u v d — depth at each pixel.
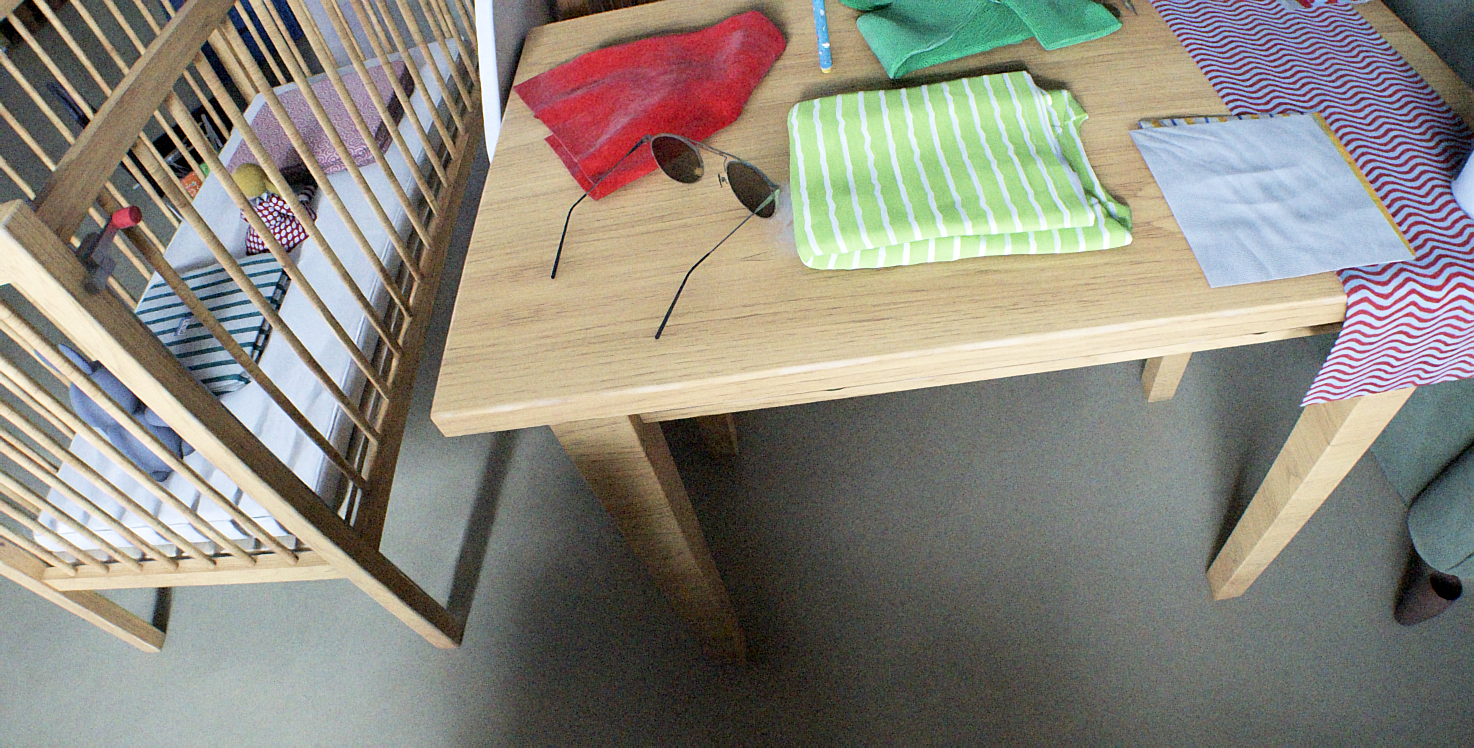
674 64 0.751
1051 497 1.259
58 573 1.110
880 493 1.316
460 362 0.596
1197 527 1.183
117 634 1.269
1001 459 1.314
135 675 1.318
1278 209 0.553
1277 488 0.891
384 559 1.094
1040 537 1.224
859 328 0.554
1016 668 1.115
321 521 0.960
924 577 1.221
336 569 1.054
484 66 0.782
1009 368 0.671
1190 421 1.290
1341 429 0.739
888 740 1.089
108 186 1.358
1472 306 0.496
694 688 1.178
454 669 1.249
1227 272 0.528
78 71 3.207
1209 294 0.522
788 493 1.344
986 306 0.547
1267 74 0.647
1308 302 0.505
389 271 1.315
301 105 1.586
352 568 1.031
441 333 1.693
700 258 0.617
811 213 0.597
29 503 1.120
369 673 1.264
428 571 1.363
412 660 1.268
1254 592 1.105
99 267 0.637
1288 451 0.856
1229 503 1.194
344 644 1.302
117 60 1.383
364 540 1.065
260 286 1.271
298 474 1.062
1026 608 1.164
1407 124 0.587
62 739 1.258
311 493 0.949
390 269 1.319
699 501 1.362
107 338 0.656
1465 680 0.959
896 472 1.333
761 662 1.186
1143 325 0.519
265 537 0.995
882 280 0.575
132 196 2.348
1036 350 0.535
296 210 1.006
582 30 0.857
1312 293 0.508
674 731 1.144
